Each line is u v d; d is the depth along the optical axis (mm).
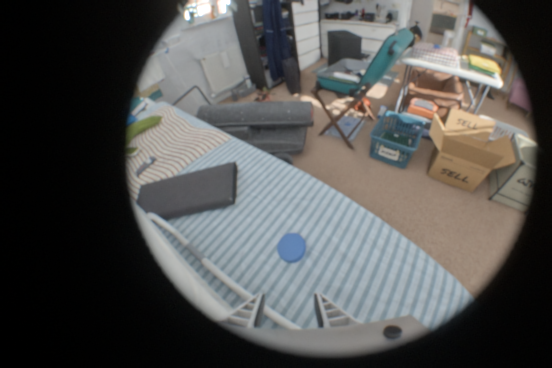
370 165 1508
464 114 1334
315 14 2874
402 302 188
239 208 283
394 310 182
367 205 1242
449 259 957
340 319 85
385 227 258
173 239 240
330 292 200
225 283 199
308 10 2701
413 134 1771
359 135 1800
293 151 1440
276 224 264
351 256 230
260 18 2221
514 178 1029
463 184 1275
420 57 1303
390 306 186
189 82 1981
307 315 182
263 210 280
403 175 1424
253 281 207
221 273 205
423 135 1717
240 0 1790
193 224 260
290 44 2654
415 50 1290
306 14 2700
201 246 236
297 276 213
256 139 1372
